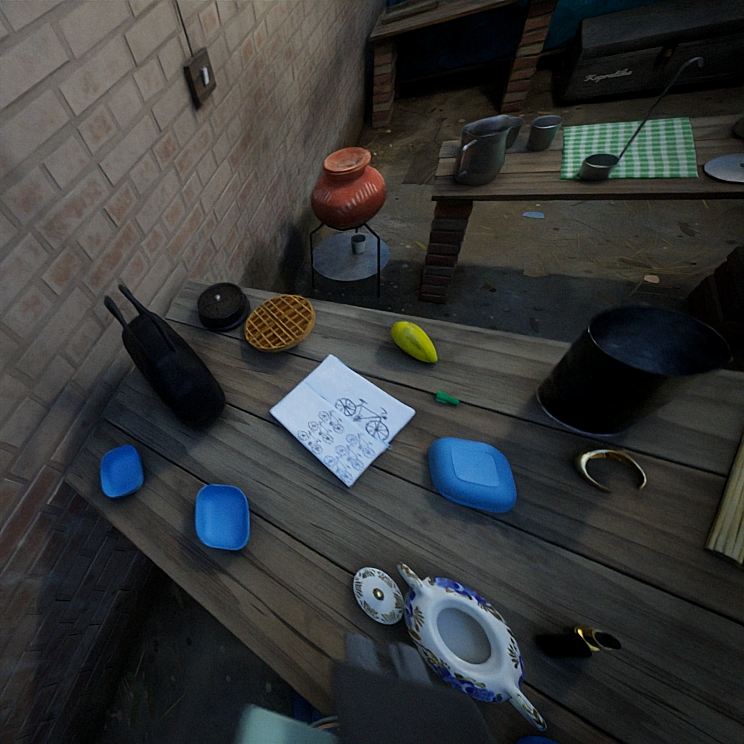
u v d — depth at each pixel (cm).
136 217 94.0
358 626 49.1
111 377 97.3
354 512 57.2
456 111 250.7
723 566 40.2
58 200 74.6
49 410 82.6
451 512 52.4
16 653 87.7
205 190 118.1
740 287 108.9
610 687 38.4
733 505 42.0
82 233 81.0
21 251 69.6
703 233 141.1
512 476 50.0
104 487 74.7
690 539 42.2
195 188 113.4
